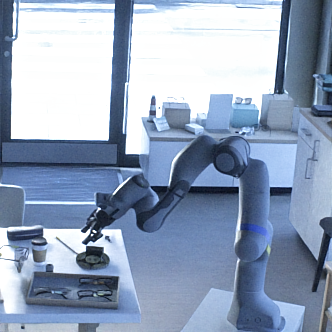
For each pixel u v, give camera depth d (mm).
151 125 6605
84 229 3422
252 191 3139
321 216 5352
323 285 5294
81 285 3418
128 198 3254
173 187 3195
